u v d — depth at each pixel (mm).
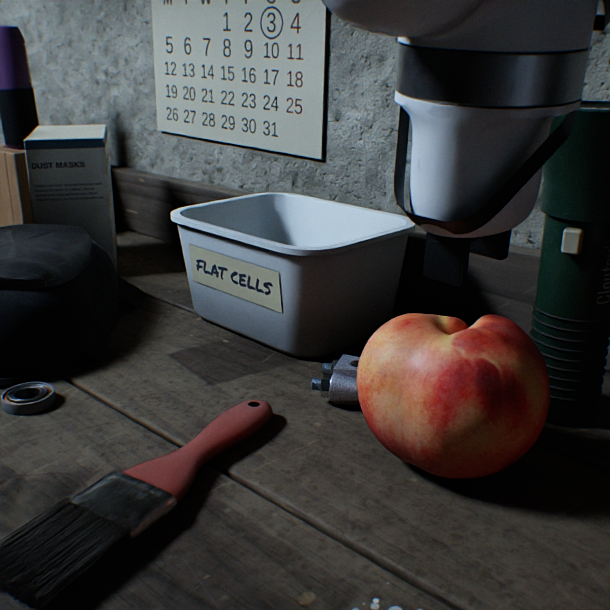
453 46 271
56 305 481
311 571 301
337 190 636
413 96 291
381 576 298
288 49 630
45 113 952
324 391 431
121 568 302
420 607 282
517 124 284
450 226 297
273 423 418
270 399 446
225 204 595
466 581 296
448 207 297
